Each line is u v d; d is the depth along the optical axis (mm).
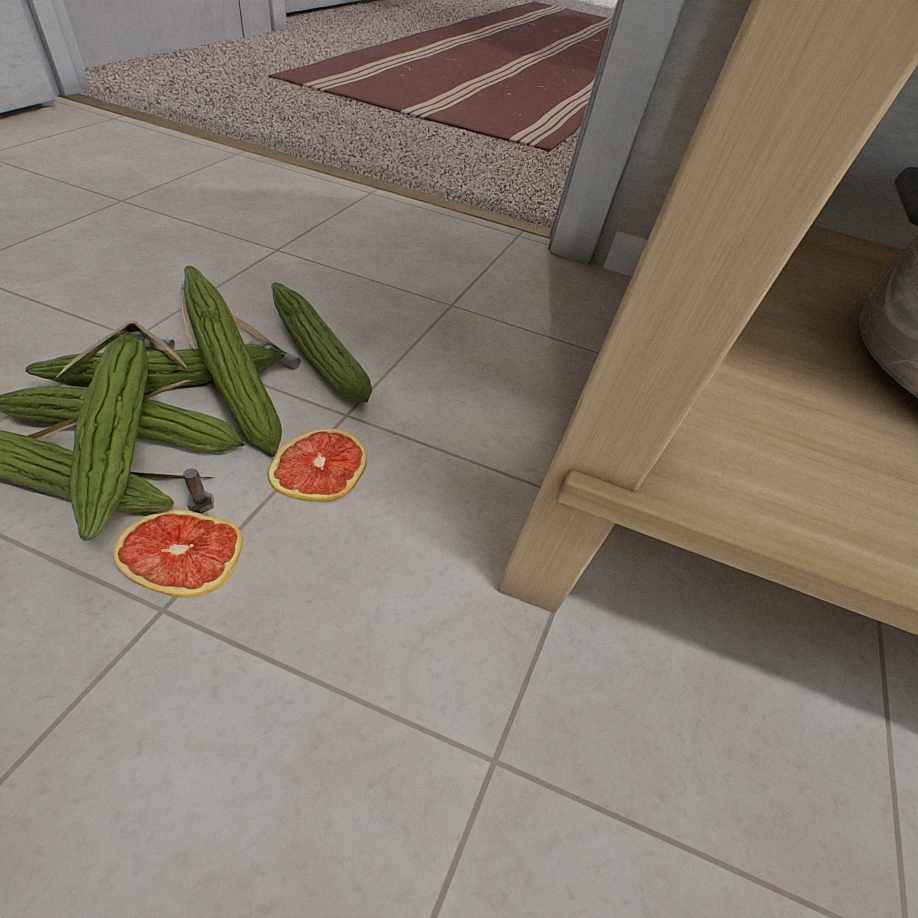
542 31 1900
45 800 303
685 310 219
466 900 296
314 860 300
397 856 305
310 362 563
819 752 372
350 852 304
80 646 359
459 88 1309
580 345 657
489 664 385
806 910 312
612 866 314
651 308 224
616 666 395
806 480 322
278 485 460
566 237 780
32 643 357
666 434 264
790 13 151
